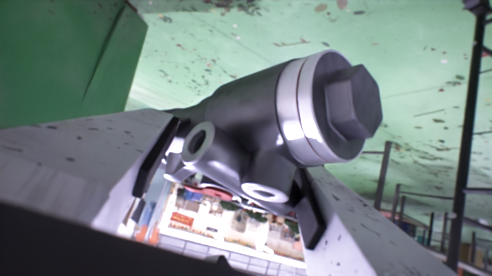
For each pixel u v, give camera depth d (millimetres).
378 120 61
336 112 56
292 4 1426
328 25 1489
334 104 57
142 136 64
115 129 63
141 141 62
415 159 2950
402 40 1434
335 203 67
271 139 62
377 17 1343
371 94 60
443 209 4751
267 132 62
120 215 56
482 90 1612
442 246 4731
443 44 1379
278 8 1481
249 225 22043
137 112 79
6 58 1103
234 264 25532
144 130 68
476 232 5841
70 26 1299
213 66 2324
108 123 64
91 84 1392
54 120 1266
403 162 3147
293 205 77
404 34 1393
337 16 1412
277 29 1643
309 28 1554
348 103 55
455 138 2253
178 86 2999
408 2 1217
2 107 1102
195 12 1721
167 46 2235
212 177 65
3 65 1097
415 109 2020
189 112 86
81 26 1342
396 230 64
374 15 1337
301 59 62
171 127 81
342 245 56
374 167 3654
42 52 1209
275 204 74
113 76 1501
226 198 77
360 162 3630
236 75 2354
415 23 1310
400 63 1603
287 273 28081
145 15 1914
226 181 66
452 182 3294
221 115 71
